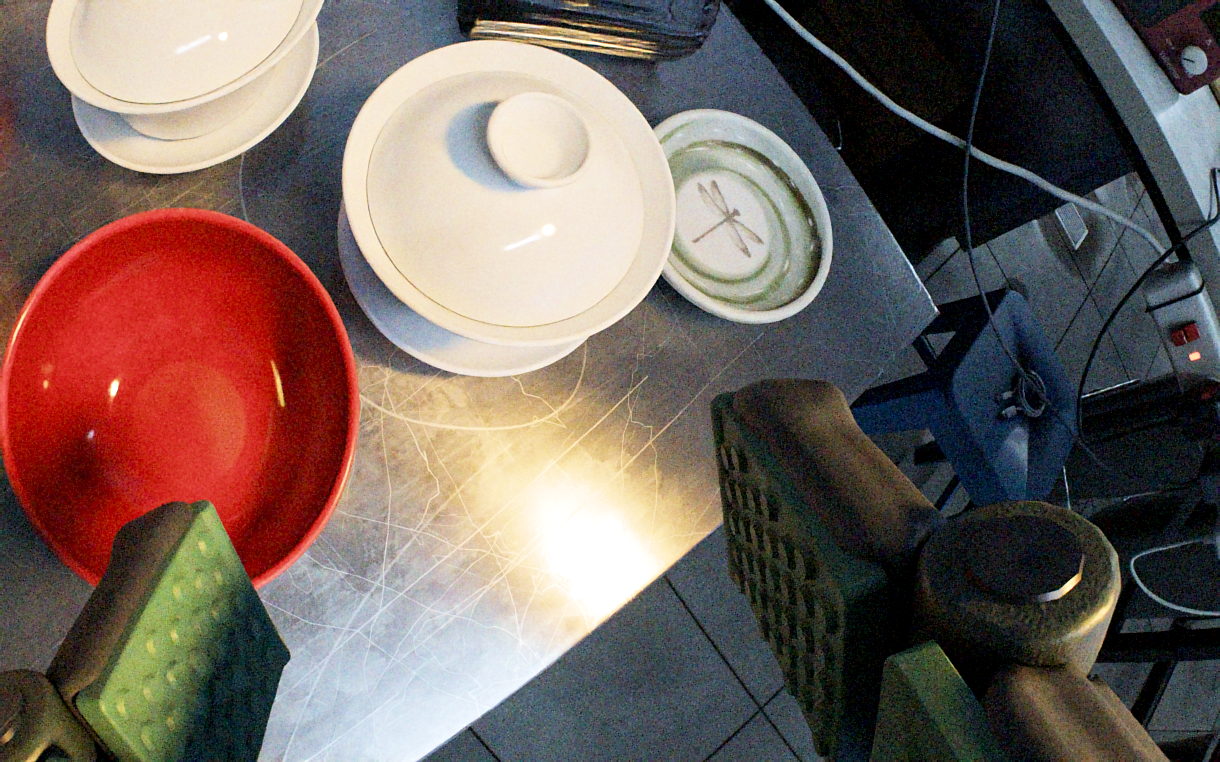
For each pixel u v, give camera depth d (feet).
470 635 0.798
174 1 0.573
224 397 0.730
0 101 0.698
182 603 0.204
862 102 3.804
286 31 0.672
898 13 3.908
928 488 4.687
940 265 5.241
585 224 0.685
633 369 0.951
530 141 0.661
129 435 0.679
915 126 3.645
